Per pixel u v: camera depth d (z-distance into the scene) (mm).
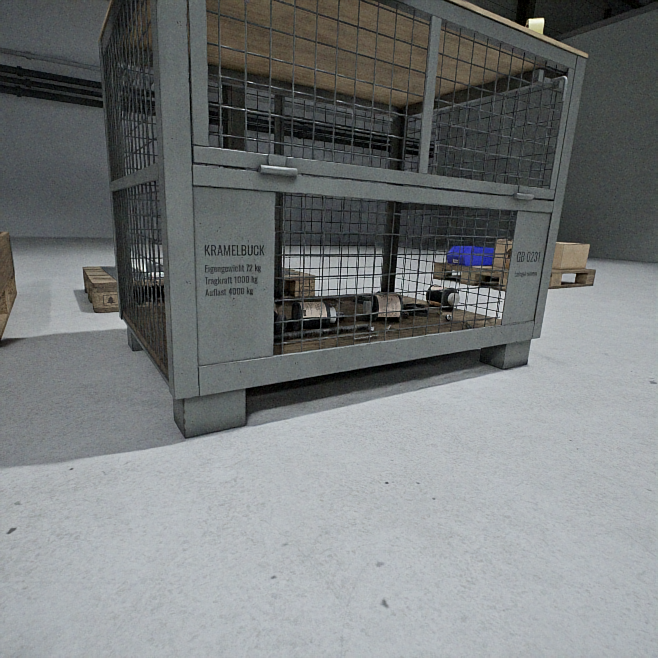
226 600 548
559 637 517
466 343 1324
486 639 511
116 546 629
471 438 995
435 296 1788
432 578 596
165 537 650
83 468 815
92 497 734
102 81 1358
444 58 1359
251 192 874
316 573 596
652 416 1157
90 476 792
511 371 1472
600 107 7908
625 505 774
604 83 7816
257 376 973
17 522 668
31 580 565
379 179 1023
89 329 1770
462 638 511
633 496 801
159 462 846
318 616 531
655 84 7176
